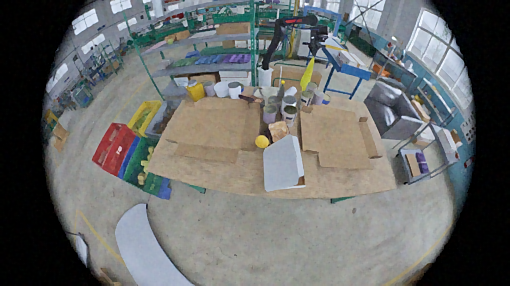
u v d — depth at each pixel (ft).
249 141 2.174
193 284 1.976
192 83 2.527
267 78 3.565
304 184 1.751
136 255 1.967
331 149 2.115
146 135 4.411
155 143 4.063
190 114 2.561
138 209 3.145
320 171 1.904
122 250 1.943
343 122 2.484
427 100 5.866
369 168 1.801
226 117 2.515
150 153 4.031
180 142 2.173
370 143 2.137
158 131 4.454
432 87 4.995
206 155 1.989
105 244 1.821
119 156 2.990
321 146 2.152
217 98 2.752
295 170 1.420
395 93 4.137
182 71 5.135
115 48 21.695
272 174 1.687
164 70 5.421
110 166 2.692
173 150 2.087
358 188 1.691
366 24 13.937
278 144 1.810
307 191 1.732
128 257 1.829
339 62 4.830
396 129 3.507
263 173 1.903
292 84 5.468
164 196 3.468
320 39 1.887
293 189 1.758
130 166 3.192
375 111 4.520
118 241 2.135
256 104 2.520
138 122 4.653
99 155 2.654
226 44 9.669
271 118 2.295
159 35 16.294
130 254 1.919
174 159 1.988
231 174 1.886
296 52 9.811
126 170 2.994
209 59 5.518
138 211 3.089
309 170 1.920
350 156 2.021
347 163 1.905
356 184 1.734
